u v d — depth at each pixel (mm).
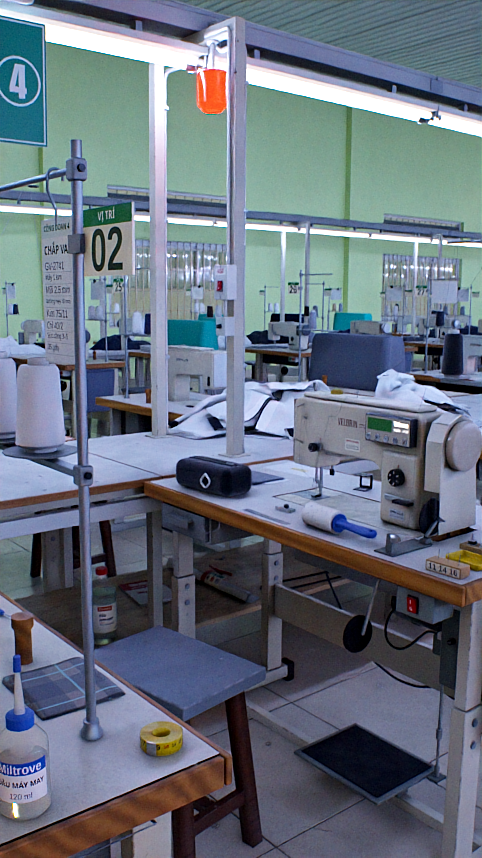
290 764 2224
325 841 1898
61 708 1030
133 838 896
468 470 1817
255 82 2882
